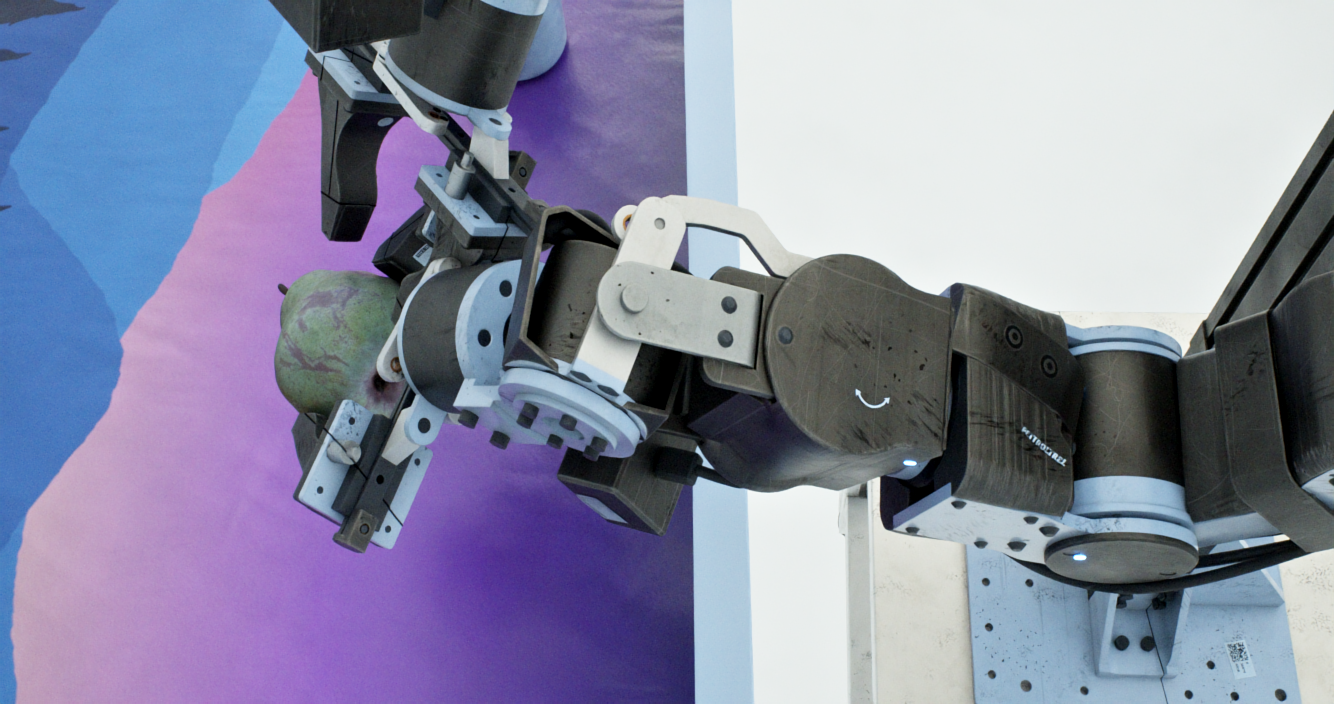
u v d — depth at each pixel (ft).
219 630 2.375
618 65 2.889
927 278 5.586
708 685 2.277
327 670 2.329
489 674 2.307
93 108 2.931
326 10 1.468
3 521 2.498
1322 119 5.812
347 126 1.907
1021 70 6.037
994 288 5.544
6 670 2.368
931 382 1.435
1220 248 5.559
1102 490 1.555
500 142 1.730
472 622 2.351
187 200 2.803
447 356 1.575
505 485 2.464
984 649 3.297
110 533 2.473
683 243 2.675
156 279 2.719
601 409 1.375
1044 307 5.489
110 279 2.726
